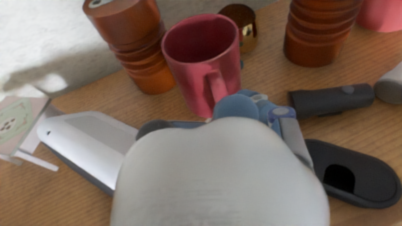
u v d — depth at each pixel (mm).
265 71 300
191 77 210
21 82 334
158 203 57
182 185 59
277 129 122
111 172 174
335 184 185
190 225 52
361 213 189
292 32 276
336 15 232
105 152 188
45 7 275
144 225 55
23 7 267
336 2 216
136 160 70
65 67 344
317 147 204
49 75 344
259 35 344
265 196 57
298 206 58
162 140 73
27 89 347
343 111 245
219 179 59
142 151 72
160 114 293
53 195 256
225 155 63
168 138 73
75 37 317
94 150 189
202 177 60
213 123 75
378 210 188
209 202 55
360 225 184
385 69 265
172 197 57
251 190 57
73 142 199
